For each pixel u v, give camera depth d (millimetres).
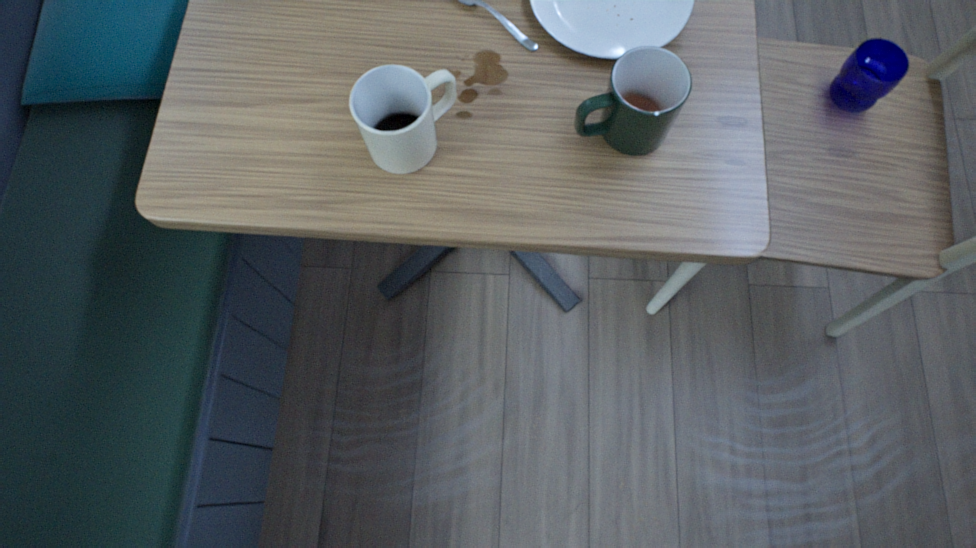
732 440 1351
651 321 1435
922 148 1059
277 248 1280
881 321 1431
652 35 767
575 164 725
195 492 933
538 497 1318
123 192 1037
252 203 712
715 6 793
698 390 1385
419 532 1298
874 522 1298
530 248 708
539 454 1345
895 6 1704
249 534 1195
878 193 1034
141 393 934
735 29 782
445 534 1296
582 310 1444
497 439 1355
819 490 1318
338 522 1305
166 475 897
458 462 1341
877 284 1459
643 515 1305
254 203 712
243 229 716
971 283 1458
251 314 1162
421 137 664
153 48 1015
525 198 712
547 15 774
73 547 868
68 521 879
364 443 1354
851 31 1680
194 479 936
